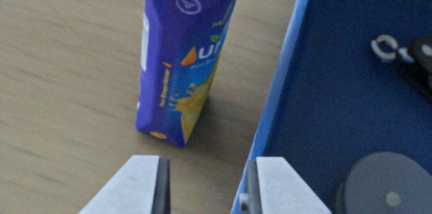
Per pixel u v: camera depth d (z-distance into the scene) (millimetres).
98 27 413
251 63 410
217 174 371
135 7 423
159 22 256
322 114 392
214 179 369
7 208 349
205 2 235
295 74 402
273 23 427
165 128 350
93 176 363
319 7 432
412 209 336
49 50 401
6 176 358
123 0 425
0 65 393
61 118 379
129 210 97
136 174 106
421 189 342
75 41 406
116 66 400
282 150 377
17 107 380
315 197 101
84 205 354
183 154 375
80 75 394
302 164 374
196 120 357
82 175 363
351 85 404
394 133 390
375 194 338
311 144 381
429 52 387
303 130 385
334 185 369
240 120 389
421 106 401
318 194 366
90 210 96
